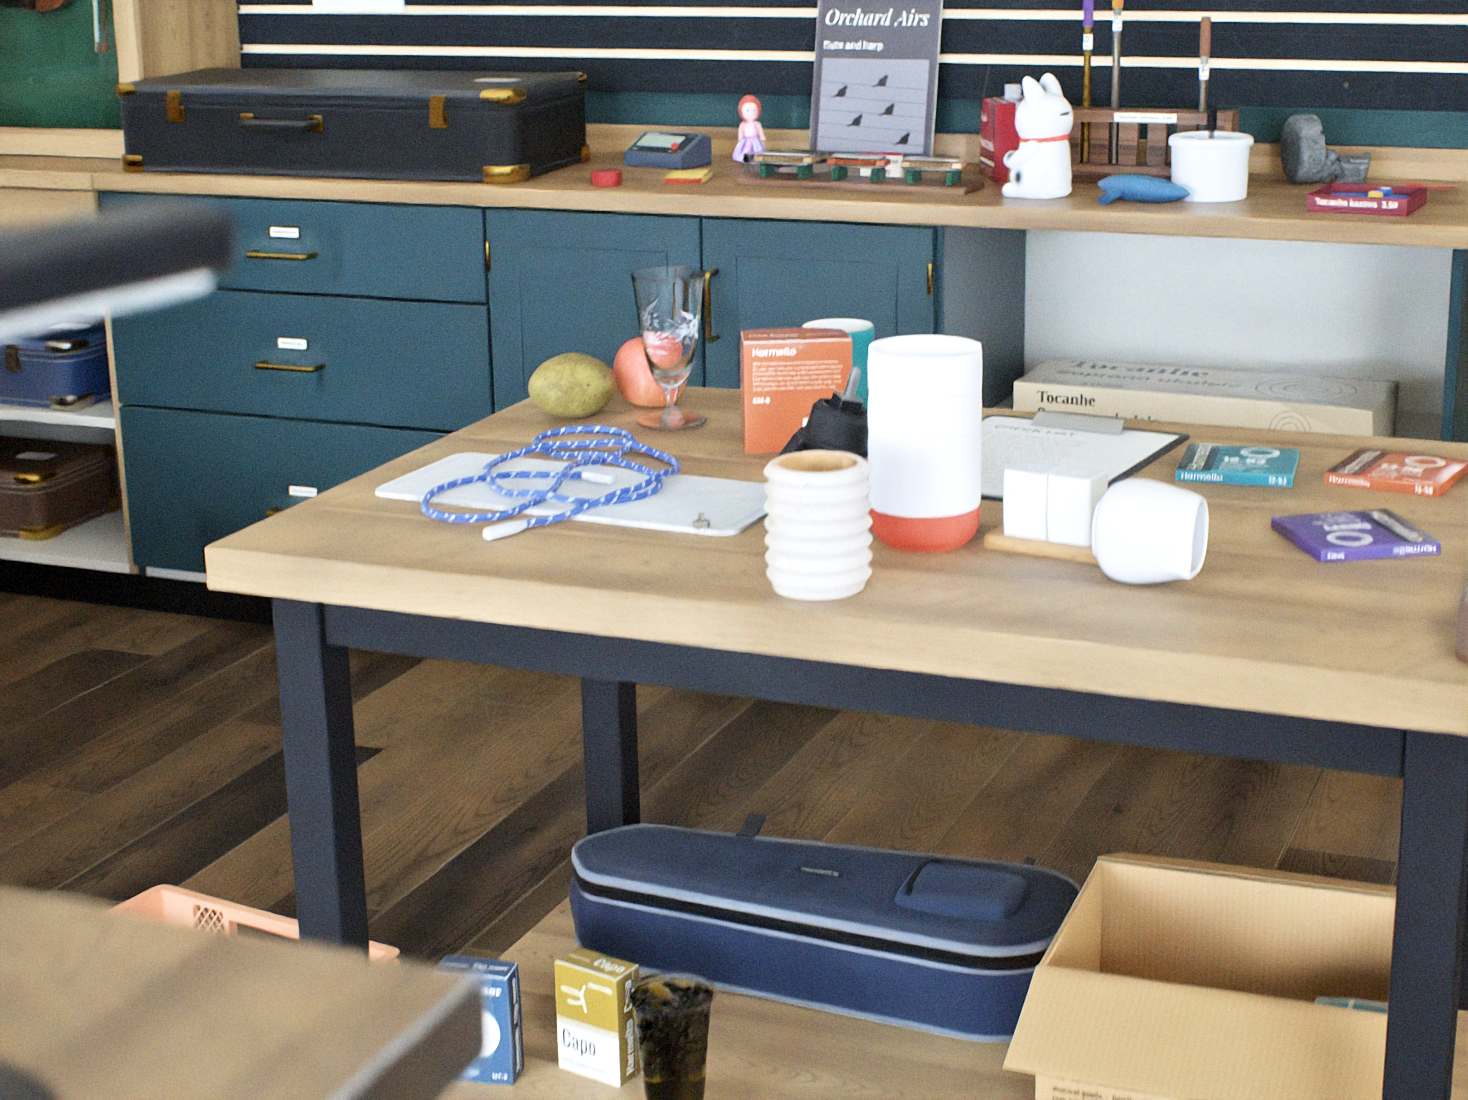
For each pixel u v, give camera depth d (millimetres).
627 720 2838
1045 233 4152
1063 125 3708
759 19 4252
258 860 3461
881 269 3770
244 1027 716
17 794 3722
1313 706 1793
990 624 1899
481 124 4008
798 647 1949
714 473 2374
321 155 4136
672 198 3863
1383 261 3941
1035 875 2575
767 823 3557
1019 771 3736
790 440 2269
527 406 2680
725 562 2078
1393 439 2454
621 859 2633
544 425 2586
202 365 4329
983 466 2362
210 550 2155
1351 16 3872
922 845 3467
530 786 3716
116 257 556
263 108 4151
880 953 2469
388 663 4294
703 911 2554
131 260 561
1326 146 3915
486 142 4014
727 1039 2476
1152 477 2326
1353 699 1779
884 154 3993
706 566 2067
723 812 3601
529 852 3471
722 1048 2458
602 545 2136
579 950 2413
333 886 2258
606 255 3951
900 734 3902
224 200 4213
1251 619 1898
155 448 4422
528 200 3966
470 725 3981
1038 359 4220
